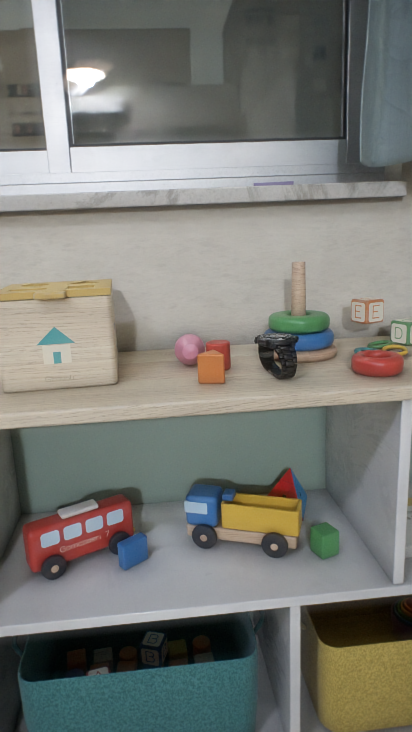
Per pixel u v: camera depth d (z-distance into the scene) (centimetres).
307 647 88.4
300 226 94.7
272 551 82.8
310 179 99.8
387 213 95.6
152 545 88.0
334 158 100.2
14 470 97.4
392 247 97.2
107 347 72.6
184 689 78.3
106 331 72.1
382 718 83.6
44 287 75.5
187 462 100.8
